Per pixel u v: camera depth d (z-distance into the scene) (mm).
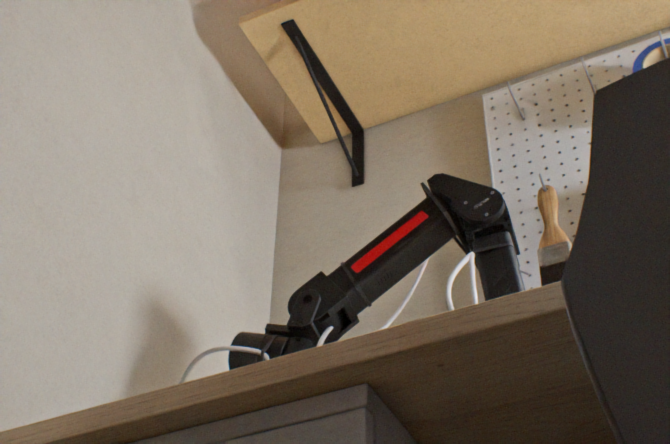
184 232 1636
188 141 1737
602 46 1869
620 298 693
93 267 1382
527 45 1868
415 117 1986
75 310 1319
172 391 970
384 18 1825
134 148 1568
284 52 1881
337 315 1360
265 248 1897
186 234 1640
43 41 1425
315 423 915
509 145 1797
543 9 1810
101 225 1427
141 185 1556
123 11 1657
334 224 1903
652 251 696
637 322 678
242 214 1848
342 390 924
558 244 1569
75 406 1264
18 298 1224
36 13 1428
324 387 927
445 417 964
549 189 1651
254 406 951
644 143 742
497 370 906
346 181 1960
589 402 944
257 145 1996
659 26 1836
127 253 1468
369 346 902
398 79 1928
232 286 1734
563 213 1655
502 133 1822
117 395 1350
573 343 876
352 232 1871
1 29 1344
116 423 976
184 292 1583
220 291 1691
